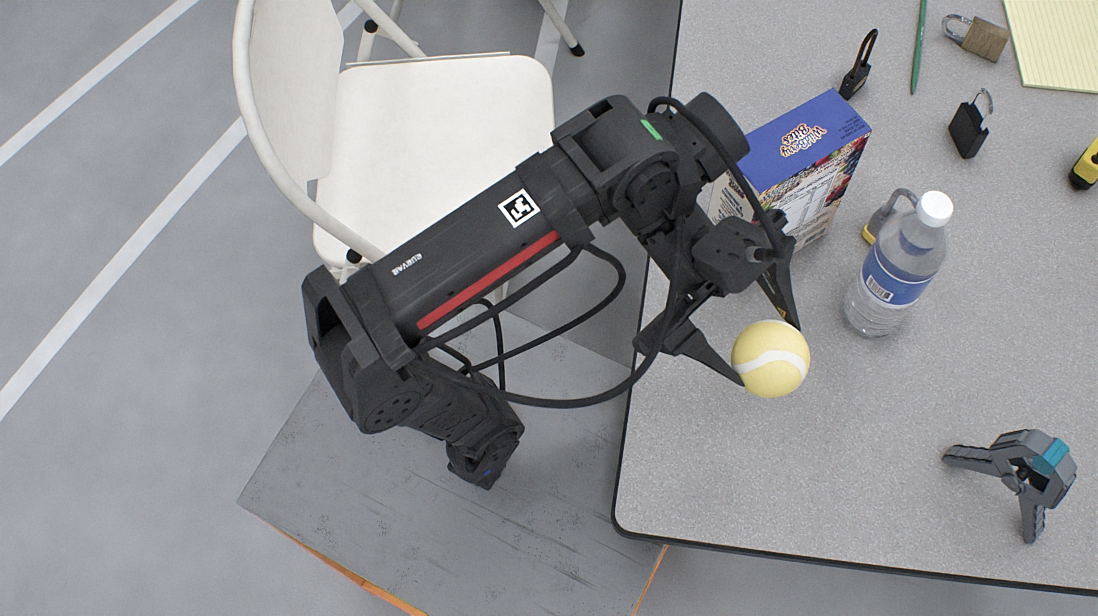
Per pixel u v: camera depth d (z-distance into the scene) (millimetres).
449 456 975
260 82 1192
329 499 1018
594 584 968
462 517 1005
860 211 1049
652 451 937
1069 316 982
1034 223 1035
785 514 903
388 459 1036
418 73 1536
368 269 630
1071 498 893
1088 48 1141
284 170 1147
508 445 922
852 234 1037
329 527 1005
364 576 980
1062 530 879
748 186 619
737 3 1194
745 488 916
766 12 1186
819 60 1148
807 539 891
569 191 637
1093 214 1037
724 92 1130
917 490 906
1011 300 993
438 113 1502
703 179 724
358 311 624
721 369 759
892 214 993
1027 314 985
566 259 659
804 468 922
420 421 775
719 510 908
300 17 1310
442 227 640
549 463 1028
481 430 881
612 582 968
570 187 638
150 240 1937
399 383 653
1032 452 774
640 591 963
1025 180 1061
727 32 1172
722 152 628
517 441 928
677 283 678
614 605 958
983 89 1004
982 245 1025
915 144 1088
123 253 1926
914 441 929
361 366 604
